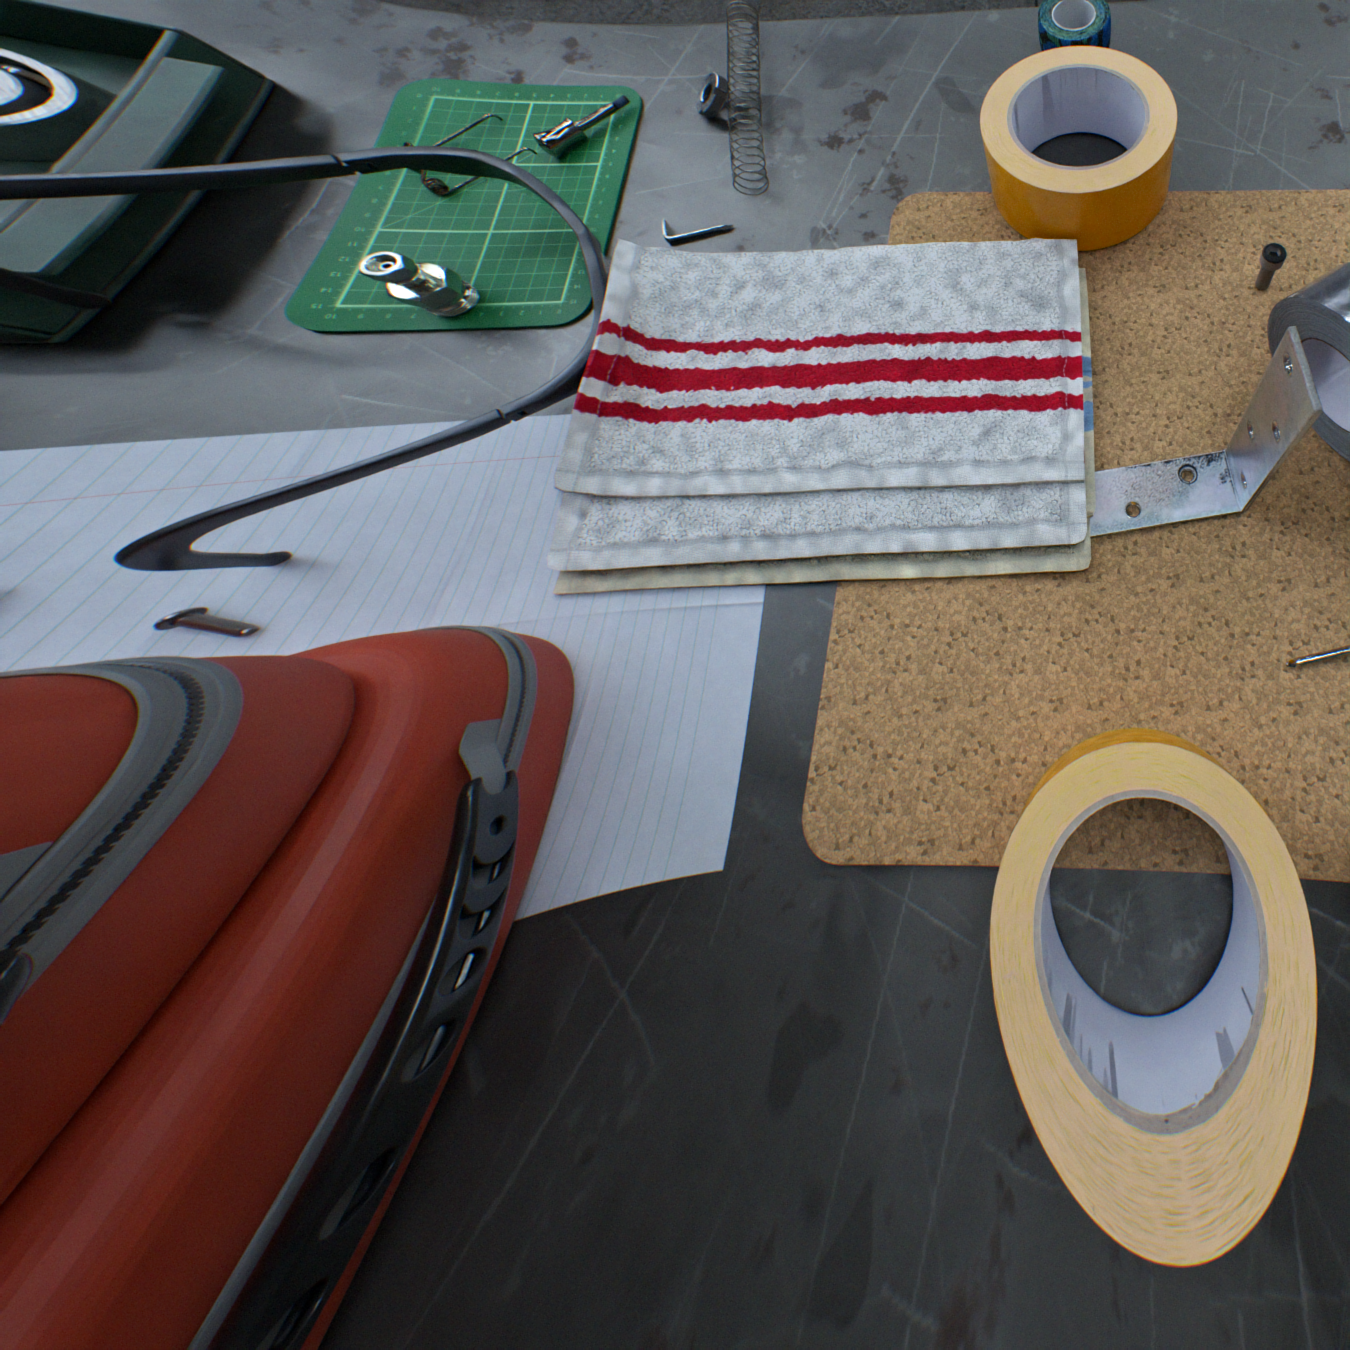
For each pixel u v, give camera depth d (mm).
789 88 502
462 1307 294
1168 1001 300
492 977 317
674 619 362
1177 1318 280
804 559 367
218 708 247
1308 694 337
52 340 428
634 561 363
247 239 456
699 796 332
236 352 428
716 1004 307
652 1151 297
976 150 477
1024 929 265
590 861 326
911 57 511
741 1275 287
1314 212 444
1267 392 292
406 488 394
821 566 364
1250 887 267
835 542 360
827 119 490
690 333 409
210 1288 263
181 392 419
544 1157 300
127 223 446
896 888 316
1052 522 357
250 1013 258
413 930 281
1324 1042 296
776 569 367
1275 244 397
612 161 477
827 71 508
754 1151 294
